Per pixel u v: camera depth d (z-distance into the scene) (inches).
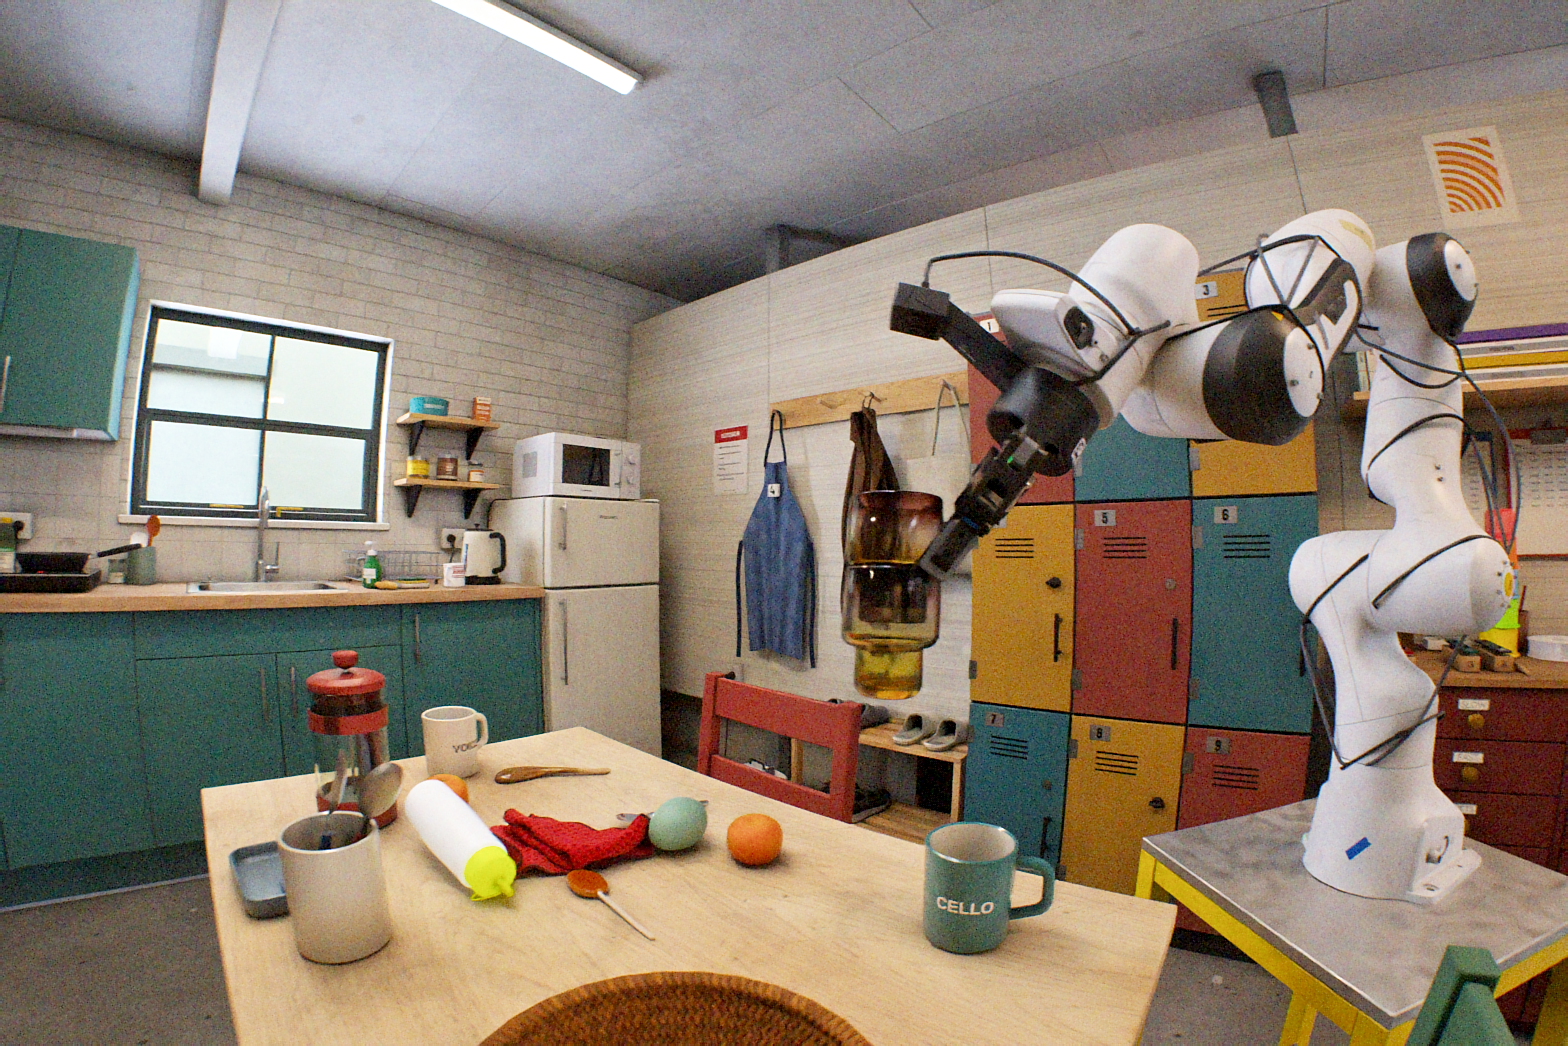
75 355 52.37
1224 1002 41.26
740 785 44.32
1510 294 41.22
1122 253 16.94
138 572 61.87
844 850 26.08
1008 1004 15.15
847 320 97.41
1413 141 46.34
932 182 93.00
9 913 37.34
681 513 121.15
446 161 82.02
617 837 24.43
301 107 63.59
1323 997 14.46
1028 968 16.76
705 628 115.63
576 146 82.12
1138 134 74.17
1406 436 19.88
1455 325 18.12
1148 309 16.45
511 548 101.34
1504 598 15.33
